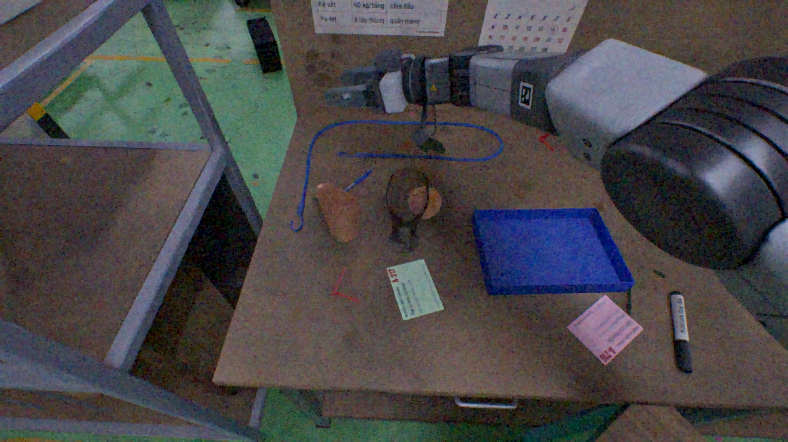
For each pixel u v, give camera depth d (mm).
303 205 724
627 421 548
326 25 790
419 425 1199
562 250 668
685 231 205
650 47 801
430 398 1071
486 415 1044
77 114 2268
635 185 220
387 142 865
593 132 249
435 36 800
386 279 631
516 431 1191
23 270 619
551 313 593
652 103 223
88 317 567
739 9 732
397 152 843
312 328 574
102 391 511
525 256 659
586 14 751
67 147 822
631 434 537
